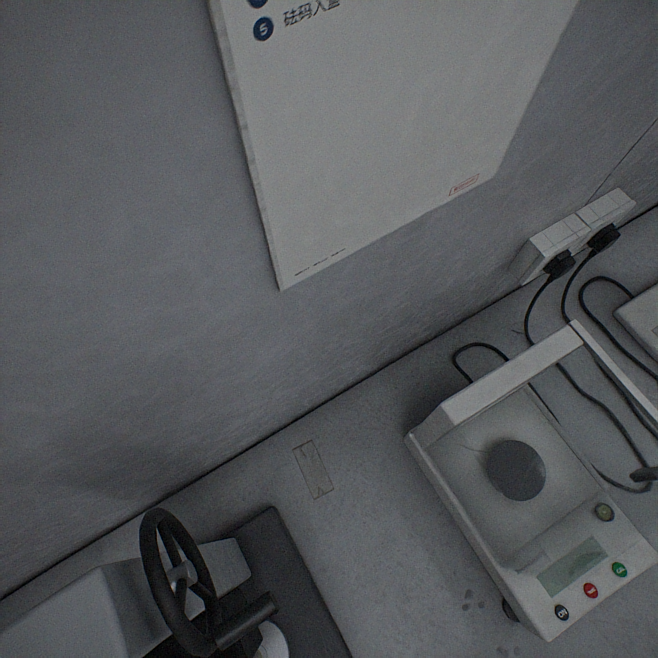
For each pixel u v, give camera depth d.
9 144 0.168
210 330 0.365
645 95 0.448
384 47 0.218
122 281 0.261
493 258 0.632
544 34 0.276
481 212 0.468
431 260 0.506
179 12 0.162
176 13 0.161
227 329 0.379
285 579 0.668
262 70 0.193
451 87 0.269
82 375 0.319
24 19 0.144
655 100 0.473
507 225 0.547
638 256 0.906
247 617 0.331
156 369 0.370
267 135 0.224
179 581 0.337
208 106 0.198
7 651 0.277
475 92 0.286
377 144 0.276
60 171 0.186
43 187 0.188
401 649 0.662
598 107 0.412
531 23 0.262
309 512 0.735
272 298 0.376
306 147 0.245
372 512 0.733
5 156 0.171
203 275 0.298
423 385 0.812
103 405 0.373
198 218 0.252
